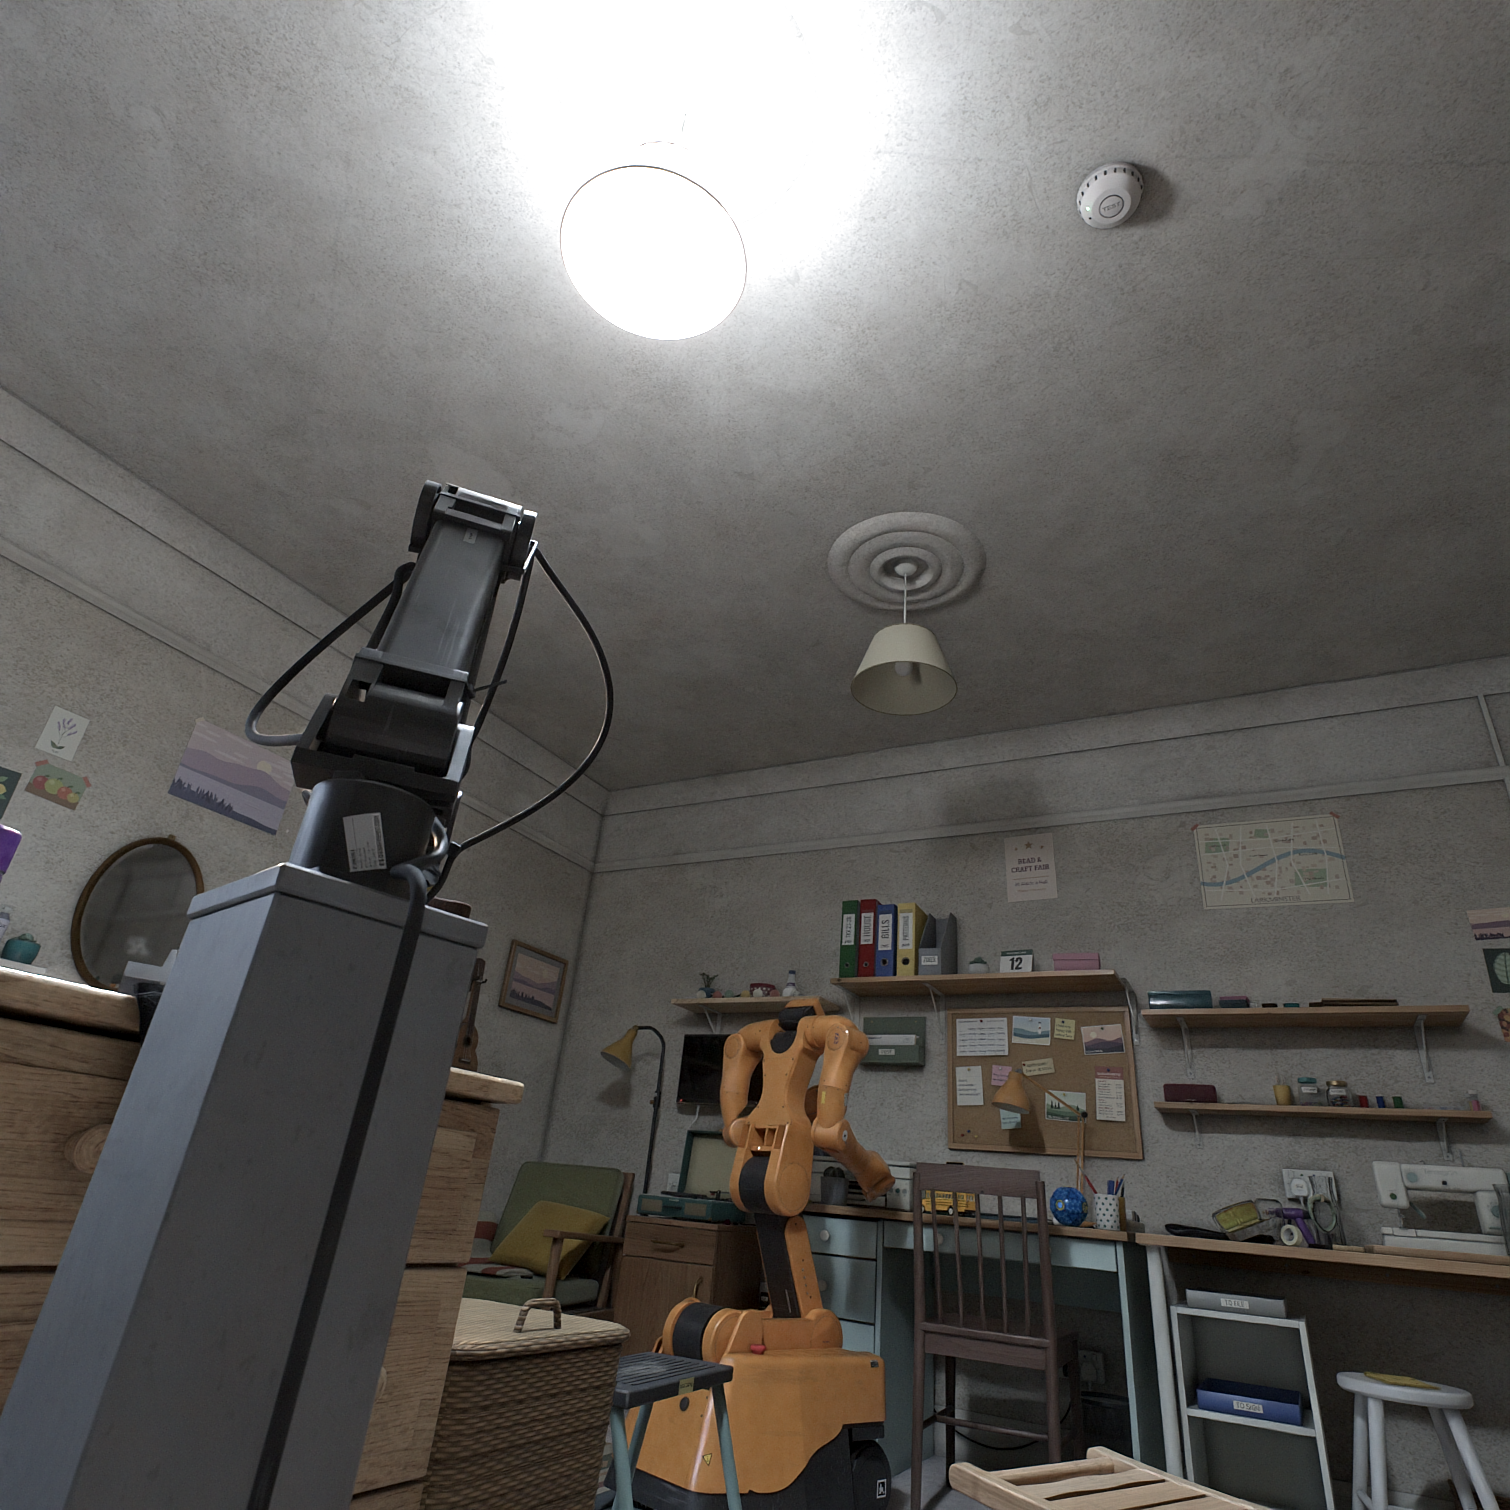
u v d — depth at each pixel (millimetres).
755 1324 2381
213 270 2354
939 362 2415
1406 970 3145
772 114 1878
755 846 4653
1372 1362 2751
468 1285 3362
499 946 4393
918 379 2470
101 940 2879
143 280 2399
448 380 2612
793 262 2196
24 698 2799
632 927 4802
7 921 2606
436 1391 899
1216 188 1960
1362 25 1680
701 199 2053
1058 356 2368
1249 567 3034
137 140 2067
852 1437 2330
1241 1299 2562
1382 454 2564
